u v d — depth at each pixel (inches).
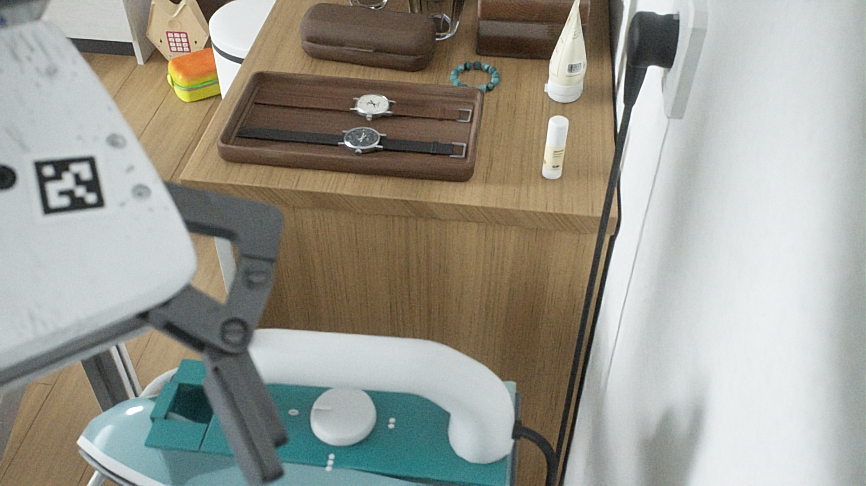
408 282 37.20
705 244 18.80
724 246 17.18
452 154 35.02
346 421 18.89
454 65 40.47
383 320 39.21
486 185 33.90
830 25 12.41
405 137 35.88
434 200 33.24
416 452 18.67
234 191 34.31
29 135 9.86
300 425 19.19
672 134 23.97
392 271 36.85
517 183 33.99
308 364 17.36
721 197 17.80
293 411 19.47
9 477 59.85
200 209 10.99
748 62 16.74
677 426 19.94
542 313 37.37
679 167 22.51
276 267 37.70
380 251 36.10
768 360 13.80
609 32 42.64
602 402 33.42
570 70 36.79
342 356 17.30
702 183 19.66
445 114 36.88
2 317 9.29
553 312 37.23
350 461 18.51
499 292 36.83
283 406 19.57
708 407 17.29
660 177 25.18
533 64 40.50
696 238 19.72
